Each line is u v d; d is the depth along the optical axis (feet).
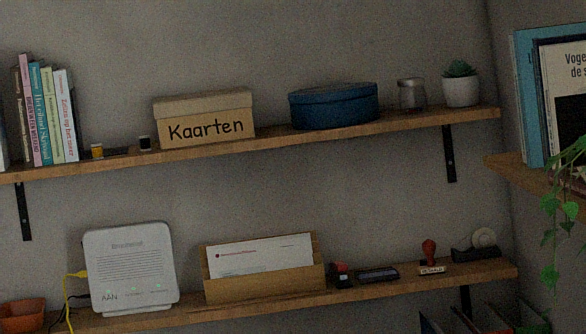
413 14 11.307
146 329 10.658
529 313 11.201
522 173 8.015
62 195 11.255
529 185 7.723
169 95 11.232
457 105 10.948
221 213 11.366
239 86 11.266
